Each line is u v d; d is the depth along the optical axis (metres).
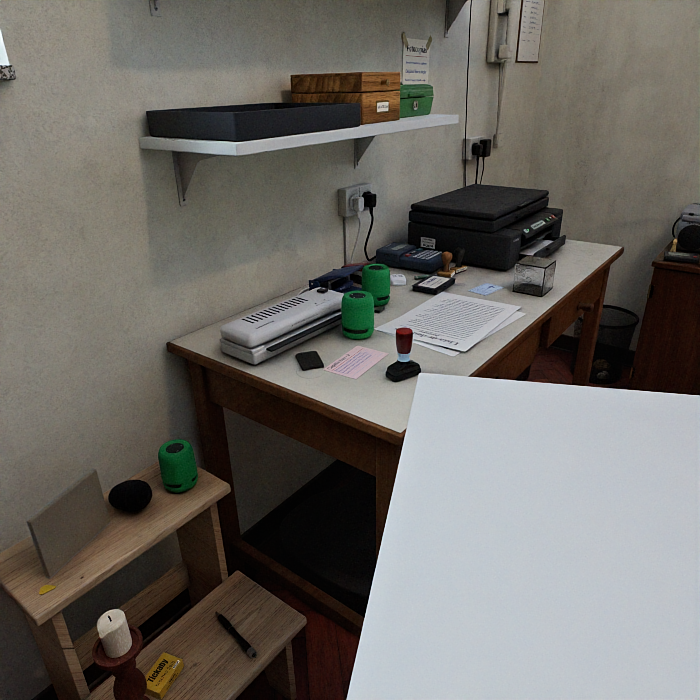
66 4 0.905
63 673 1.017
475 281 1.514
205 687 1.022
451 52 1.831
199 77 1.128
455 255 1.563
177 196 1.157
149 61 1.038
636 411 0.663
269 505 1.671
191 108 1.113
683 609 0.418
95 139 0.996
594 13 2.222
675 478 0.553
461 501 0.530
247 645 1.080
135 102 1.036
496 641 0.398
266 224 1.374
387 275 1.338
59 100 0.933
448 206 1.638
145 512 1.079
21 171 0.914
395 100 1.272
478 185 1.939
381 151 1.668
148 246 1.133
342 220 1.604
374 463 0.989
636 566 0.456
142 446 1.247
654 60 2.157
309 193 1.467
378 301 1.352
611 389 0.713
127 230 1.088
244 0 1.165
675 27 2.082
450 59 1.837
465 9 1.833
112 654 0.831
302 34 1.312
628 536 0.485
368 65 1.524
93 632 1.166
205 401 1.249
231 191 1.264
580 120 2.389
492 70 2.080
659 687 0.366
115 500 1.055
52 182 0.957
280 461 1.659
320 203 1.511
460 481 0.557
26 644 1.142
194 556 1.283
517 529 0.496
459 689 0.368
